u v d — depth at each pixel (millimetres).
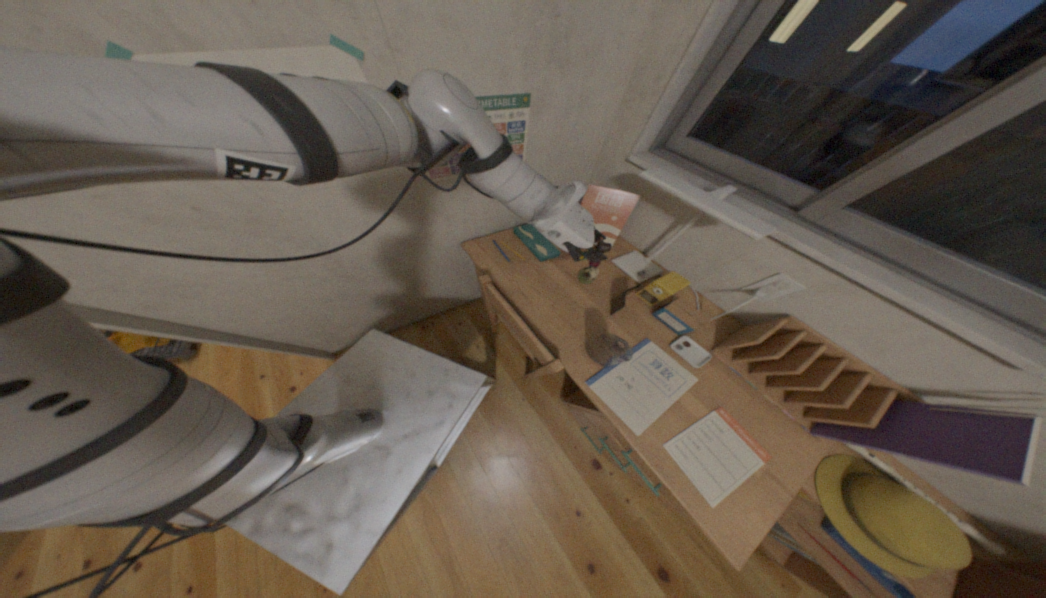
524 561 857
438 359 636
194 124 111
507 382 1226
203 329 709
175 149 113
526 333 620
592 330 712
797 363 576
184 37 299
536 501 958
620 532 923
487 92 513
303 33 338
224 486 210
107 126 99
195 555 804
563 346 673
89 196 378
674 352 691
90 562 777
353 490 468
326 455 376
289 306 802
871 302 513
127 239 447
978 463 385
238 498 239
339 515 446
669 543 916
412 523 892
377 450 509
